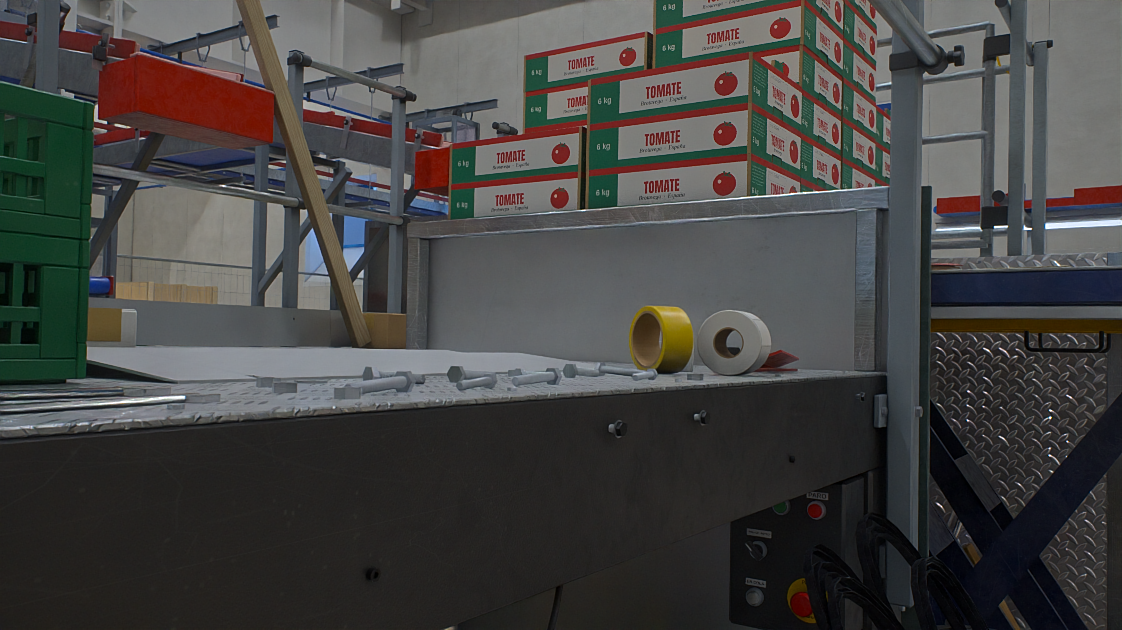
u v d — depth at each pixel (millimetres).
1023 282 1593
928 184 10077
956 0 9980
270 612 525
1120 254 2580
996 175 9690
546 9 13103
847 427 1445
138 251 18743
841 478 1419
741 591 1568
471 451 673
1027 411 2697
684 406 966
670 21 2328
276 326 3393
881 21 10423
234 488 504
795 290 1785
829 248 1750
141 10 11063
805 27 2137
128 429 459
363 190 11790
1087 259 2625
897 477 1577
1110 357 2585
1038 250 3197
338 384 827
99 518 442
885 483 1633
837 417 1403
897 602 1571
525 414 729
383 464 599
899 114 1597
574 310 2076
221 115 3002
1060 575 2637
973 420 2778
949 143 9964
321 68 3535
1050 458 2660
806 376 1334
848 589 1297
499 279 2202
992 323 2039
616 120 2044
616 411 848
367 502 587
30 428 415
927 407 1629
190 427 483
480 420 682
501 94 13516
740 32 2218
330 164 5020
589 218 2012
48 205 735
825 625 1233
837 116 2350
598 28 12588
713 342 1303
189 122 2906
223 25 12003
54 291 739
